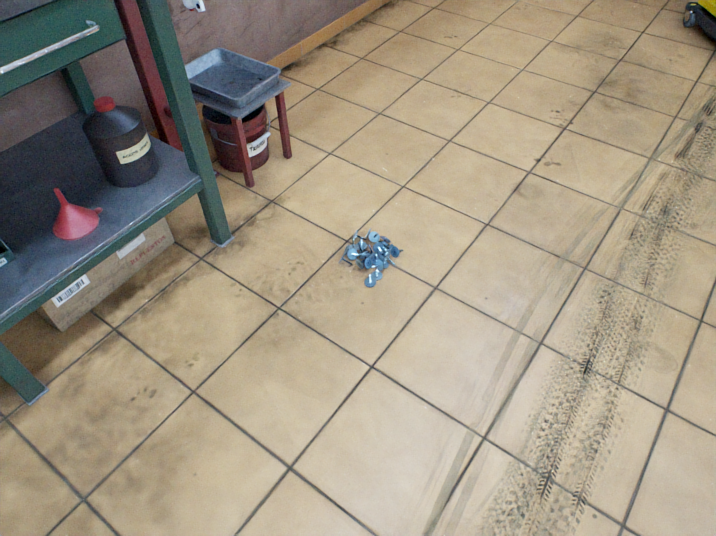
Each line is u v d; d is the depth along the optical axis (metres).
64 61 1.060
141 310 1.580
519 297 1.586
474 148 2.071
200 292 1.623
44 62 1.030
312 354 1.470
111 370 1.449
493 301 1.578
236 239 1.769
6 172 1.549
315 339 1.502
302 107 2.285
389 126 2.179
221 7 2.074
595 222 1.789
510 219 1.806
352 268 1.674
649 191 1.886
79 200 1.461
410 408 1.358
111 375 1.438
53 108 1.715
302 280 1.646
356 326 1.528
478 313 1.550
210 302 1.597
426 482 1.235
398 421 1.335
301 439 1.310
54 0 1.000
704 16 2.579
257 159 1.986
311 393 1.391
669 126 2.145
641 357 1.443
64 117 1.758
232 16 2.138
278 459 1.280
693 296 1.576
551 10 2.860
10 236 1.374
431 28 2.749
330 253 1.719
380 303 1.581
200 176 1.523
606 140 2.088
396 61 2.530
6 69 0.944
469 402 1.366
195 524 1.185
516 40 2.645
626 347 1.465
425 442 1.298
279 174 1.989
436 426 1.325
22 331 1.540
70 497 1.229
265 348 1.485
